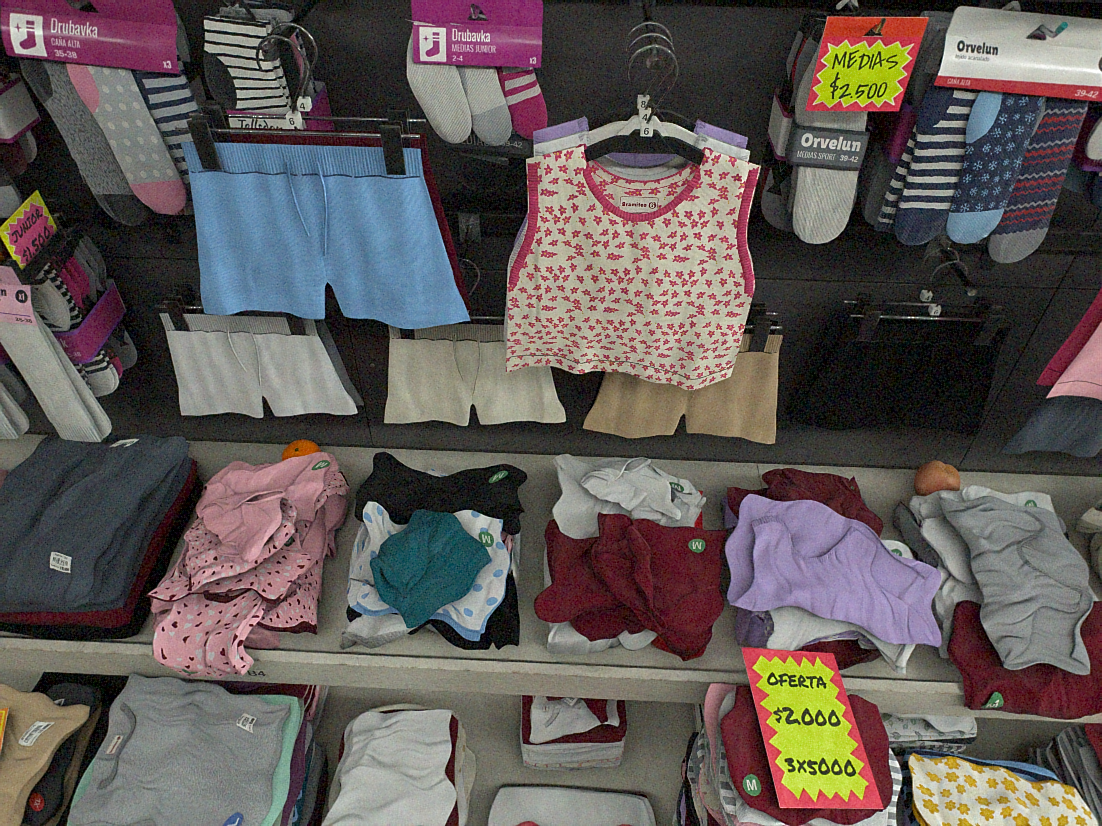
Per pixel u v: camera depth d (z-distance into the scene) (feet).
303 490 4.436
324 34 3.356
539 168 2.825
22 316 3.585
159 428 5.106
